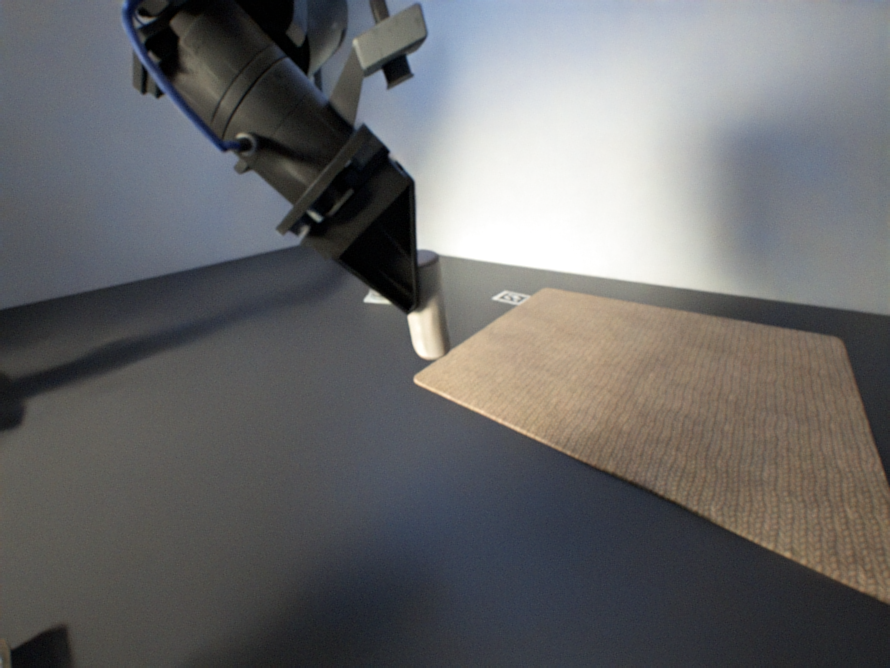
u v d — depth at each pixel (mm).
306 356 535
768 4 569
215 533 286
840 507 284
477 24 846
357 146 180
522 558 257
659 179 696
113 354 579
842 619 224
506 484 312
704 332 538
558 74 762
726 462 324
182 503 313
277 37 215
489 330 577
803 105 570
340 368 498
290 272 975
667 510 288
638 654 210
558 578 245
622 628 221
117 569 267
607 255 782
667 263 720
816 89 559
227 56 185
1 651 219
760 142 606
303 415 409
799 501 289
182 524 295
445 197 1012
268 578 253
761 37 581
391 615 230
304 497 310
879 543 259
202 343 597
